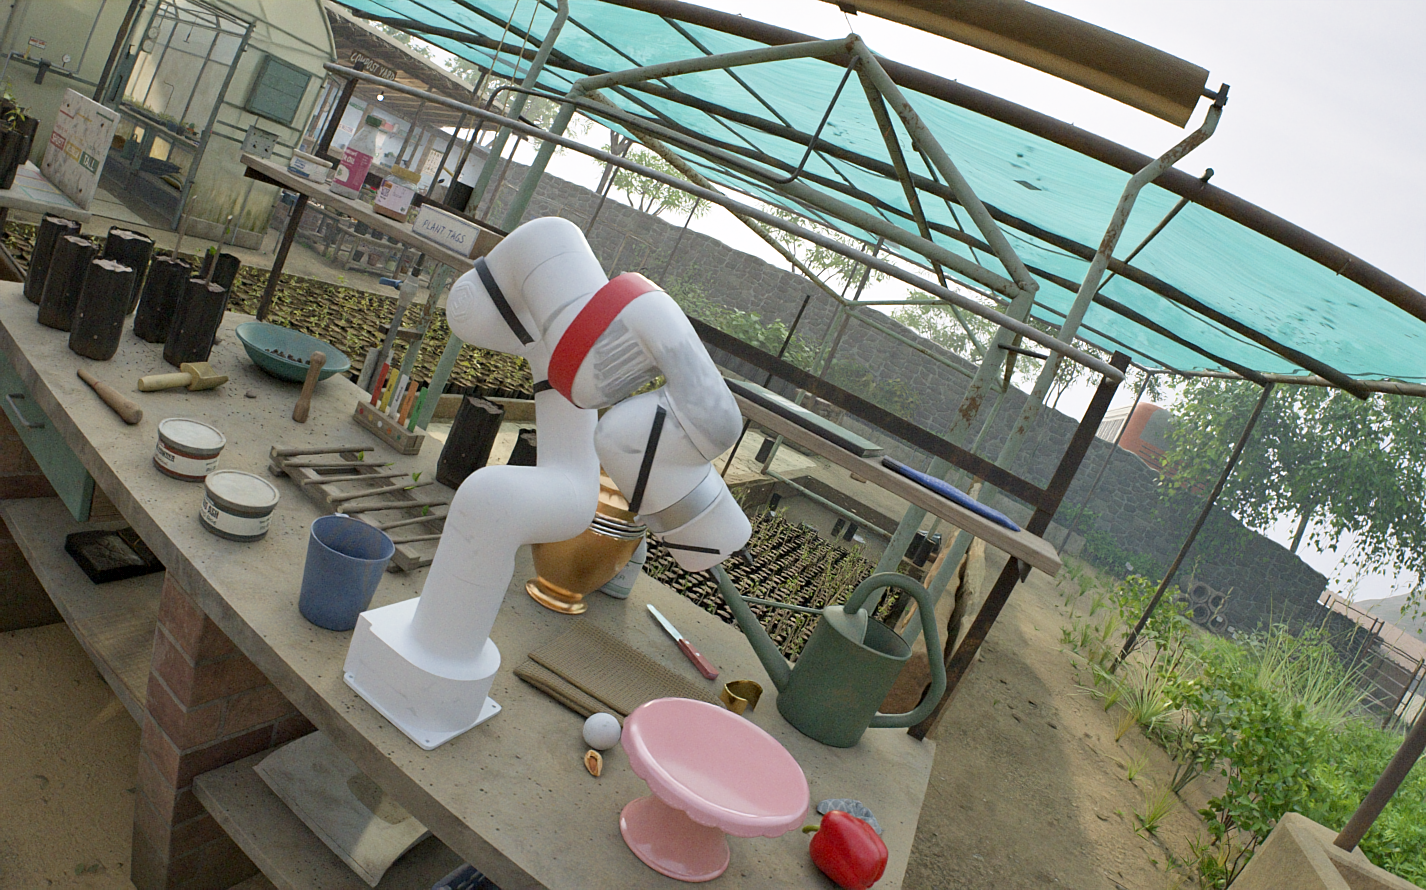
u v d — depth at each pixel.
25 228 2.992
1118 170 2.423
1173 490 12.713
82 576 1.156
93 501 0.960
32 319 1.062
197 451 0.890
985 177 3.559
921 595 1.070
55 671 1.284
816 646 1.075
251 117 5.853
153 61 7.693
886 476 1.025
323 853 0.933
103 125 2.040
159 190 7.231
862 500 8.526
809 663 1.074
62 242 1.039
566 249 0.667
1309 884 1.562
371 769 0.653
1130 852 2.759
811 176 6.580
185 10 6.584
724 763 0.687
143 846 0.954
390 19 5.928
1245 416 12.017
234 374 1.336
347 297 5.413
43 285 1.119
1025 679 4.589
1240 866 2.977
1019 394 14.458
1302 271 2.313
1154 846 2.894
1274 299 2.835
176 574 0.765
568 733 0.818
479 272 0.692
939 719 2.412
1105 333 8.834
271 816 0.943
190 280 1.202
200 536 0.804
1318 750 4.924
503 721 0.783
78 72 4.214
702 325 1.319
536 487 0.717
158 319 1.250
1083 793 3.188
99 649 1.017
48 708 1.192
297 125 6.330
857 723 1.056
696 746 0.696
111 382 1.028
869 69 2.147
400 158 10.576
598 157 1.278
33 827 0.946
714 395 0.603
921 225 4.121
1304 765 2.772
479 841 0.609
